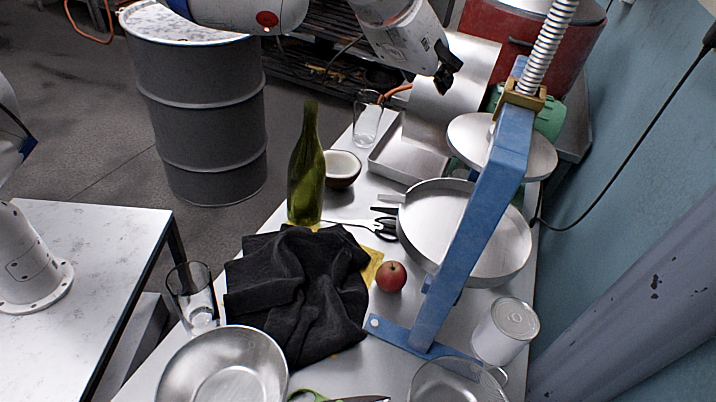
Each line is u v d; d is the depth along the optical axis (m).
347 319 0.654
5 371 0.613
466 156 0.511
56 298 0.703
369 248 0.838
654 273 0.459
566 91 1.300
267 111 2.323
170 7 0.351
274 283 0.688
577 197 1.180
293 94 2.510
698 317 0.432
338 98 2.548
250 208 1.728
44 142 1.868
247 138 1.564
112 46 2.669
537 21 1.103
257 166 1.716
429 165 1.090
